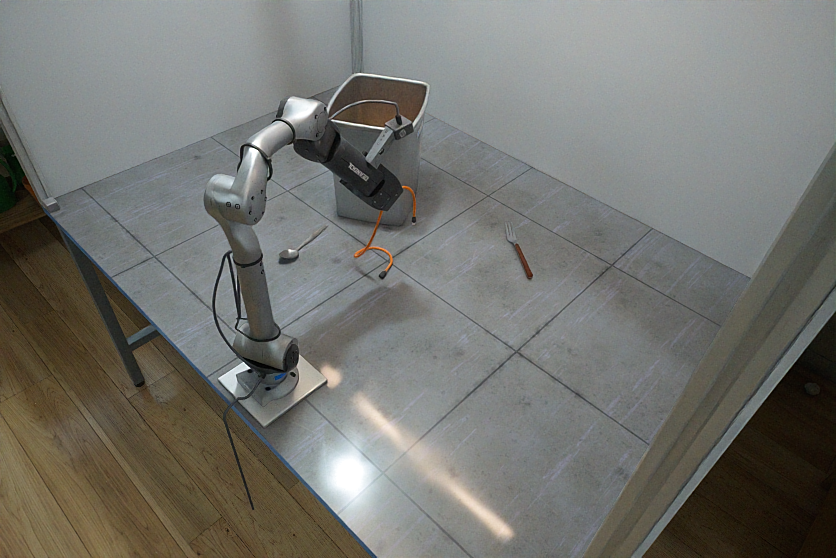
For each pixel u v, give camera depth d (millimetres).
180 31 1644
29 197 2505
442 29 1831
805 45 1202
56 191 1622
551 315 1397
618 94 1531
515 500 1067
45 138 1532
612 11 1438
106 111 1609
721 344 317
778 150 1331
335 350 1293
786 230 265
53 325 2349
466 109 1922
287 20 1875
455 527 1028
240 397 1161
